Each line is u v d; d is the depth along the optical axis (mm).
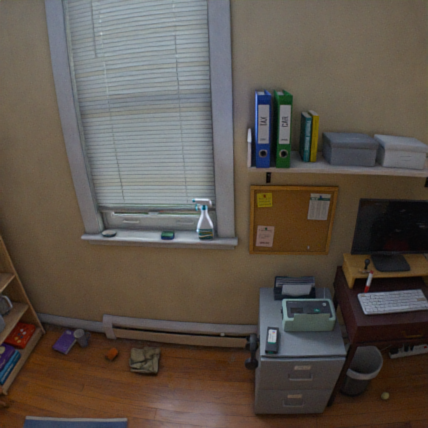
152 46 1298
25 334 2006
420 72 1198
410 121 1314
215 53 1261
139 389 1791
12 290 1974
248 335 2024
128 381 1843
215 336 2120
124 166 1600
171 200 1667
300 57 1246
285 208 1587
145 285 1951
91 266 1926
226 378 1869
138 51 1316
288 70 1280
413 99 1262
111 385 1807
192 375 1895
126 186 1653
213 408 1673
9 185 1698
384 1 1076
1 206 1781
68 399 1682
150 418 1607
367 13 1113
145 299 2013
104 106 1454
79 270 1957
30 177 1657
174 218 1762
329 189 1507
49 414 1568
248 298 1920
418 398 1564
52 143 1544
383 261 1479
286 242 1683
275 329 1440
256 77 1310
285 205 1579
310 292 1634
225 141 1445
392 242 1396
